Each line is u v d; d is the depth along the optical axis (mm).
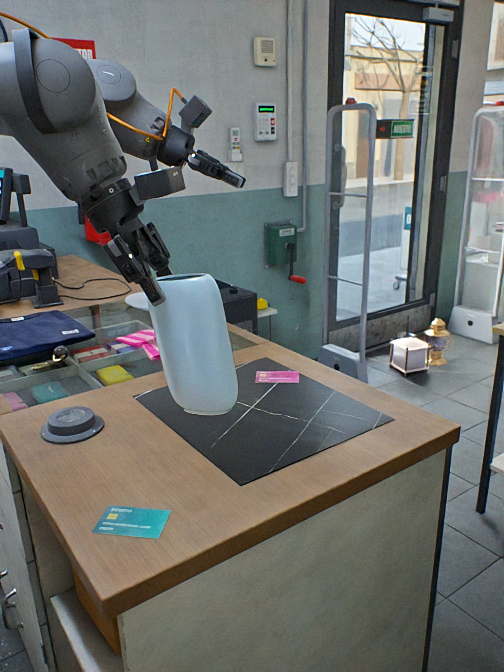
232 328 1413
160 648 662
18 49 626
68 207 2365
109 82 1009
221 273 2903
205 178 2702
